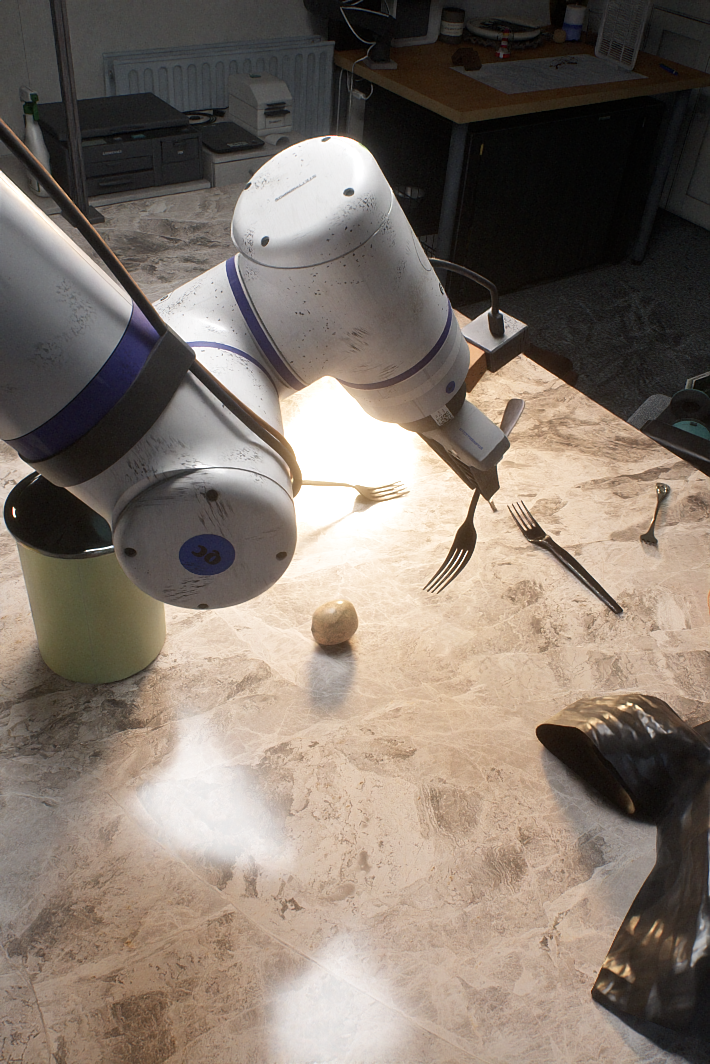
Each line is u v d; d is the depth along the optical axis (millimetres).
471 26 3463
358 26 3238
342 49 3254
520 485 1191
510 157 3126
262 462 499
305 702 899
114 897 737
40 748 838
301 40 3201
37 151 2455
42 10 2768
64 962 696
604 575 1070
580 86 3125
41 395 432
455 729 887
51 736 849
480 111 2848
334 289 564
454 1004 693
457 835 801
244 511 482
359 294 571
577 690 935
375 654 953
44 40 2818
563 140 3227
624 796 841
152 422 458
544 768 860
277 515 490
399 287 585
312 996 690
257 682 914
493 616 1007
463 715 901
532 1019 688
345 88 3349
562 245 3537
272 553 503
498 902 757
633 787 806
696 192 4153
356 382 647
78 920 721
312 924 732
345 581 1032
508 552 1089
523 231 3356
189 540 489
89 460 456
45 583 815
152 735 857
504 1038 677
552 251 3517
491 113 2877
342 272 554
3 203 408
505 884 769
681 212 4238
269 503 485
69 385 434
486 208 3191
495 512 1145
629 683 947
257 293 585
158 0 2938
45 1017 666
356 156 549
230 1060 653
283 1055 658
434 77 3083
